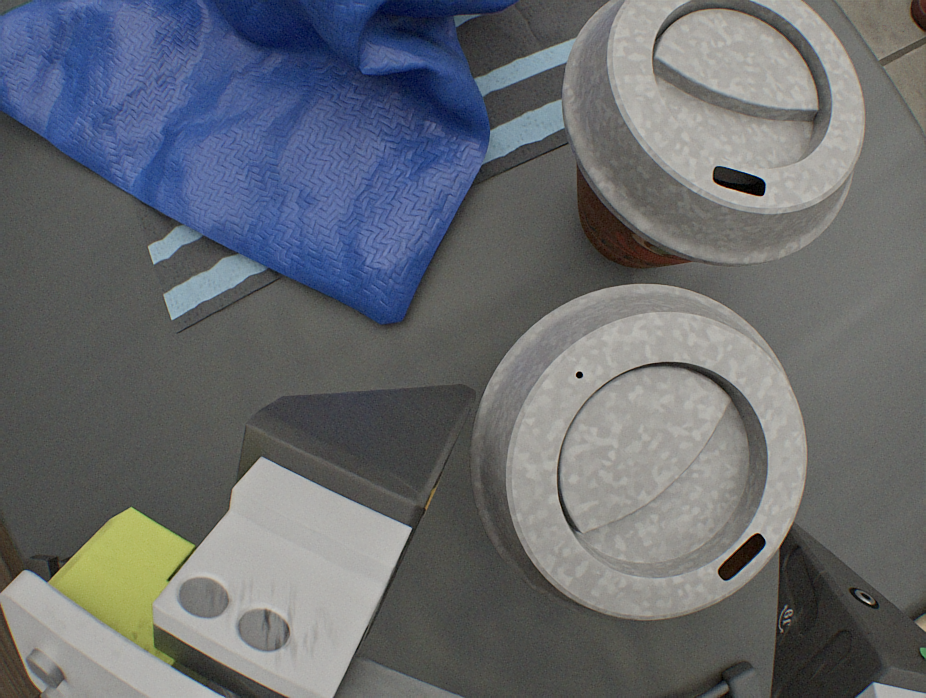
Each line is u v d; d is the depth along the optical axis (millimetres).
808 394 236
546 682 237
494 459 125
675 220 129
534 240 243
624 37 119
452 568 241
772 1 118
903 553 230
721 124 128
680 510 126
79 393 251
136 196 248
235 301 248
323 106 234
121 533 77
